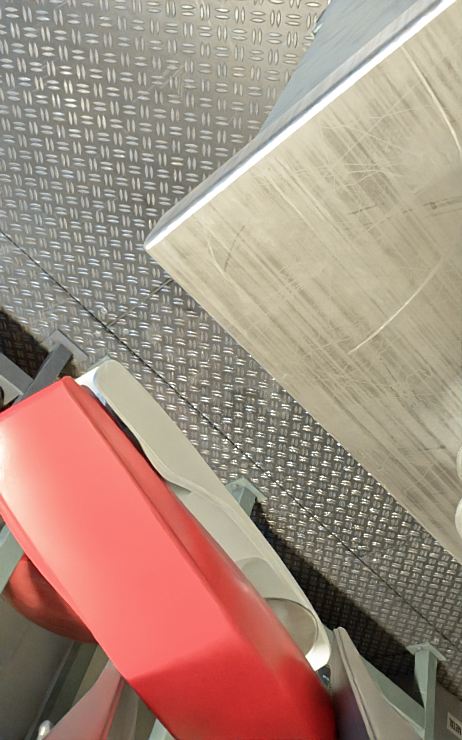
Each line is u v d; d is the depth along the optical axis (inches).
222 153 48.88
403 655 88.21
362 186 10.38
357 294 11.68
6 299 64.21
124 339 63.66
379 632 86.03
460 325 11.56
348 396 13.28
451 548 15.52
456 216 10.31
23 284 62.37
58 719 69.05
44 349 66.95
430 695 81.36
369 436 13.84
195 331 60.72
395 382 12.74
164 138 49.28
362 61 9.33
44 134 51.60
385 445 13.90
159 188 52.10
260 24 42.55
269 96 45.34
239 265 11.92
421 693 81.39
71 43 46.45
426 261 10.93
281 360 13.11
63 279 60.73
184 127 48.33
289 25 42.15
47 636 77.60
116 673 6.30
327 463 67.69
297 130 10.07
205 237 11.72
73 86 48.46
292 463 69.05
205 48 44.37
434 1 8.65
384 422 13.48
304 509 73.56
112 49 45.99
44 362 64.43
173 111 47.76
